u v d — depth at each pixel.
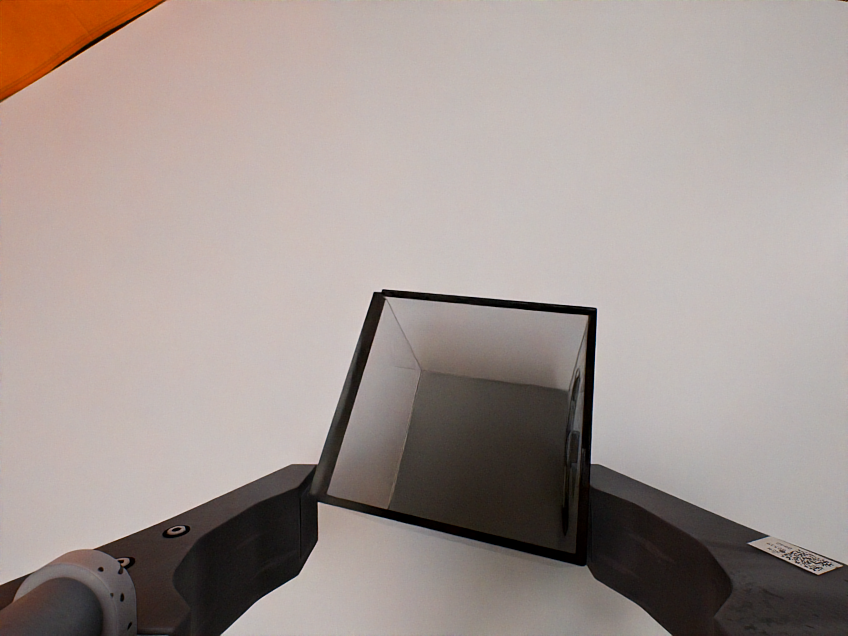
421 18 0.408
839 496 0.167
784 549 0.086
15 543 0.224
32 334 0.299
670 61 0.310
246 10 0.494
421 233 0.275
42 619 0.056
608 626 0.161
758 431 0.183
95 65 0.500
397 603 0.178
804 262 0.216
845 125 0.253
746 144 0.260
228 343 0.262
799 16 0.307
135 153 0.389
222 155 0.361
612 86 0.309
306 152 0.340
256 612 0.187
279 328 0.260
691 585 0.093
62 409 0.262
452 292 0.248
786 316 0.205
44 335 0.296
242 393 0.242
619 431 0.194
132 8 0.544
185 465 0.227
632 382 0.204
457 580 0.178
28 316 0.309
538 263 0.247
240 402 0.240
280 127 0.364
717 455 0.182
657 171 0.263
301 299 0.268
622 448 0.190
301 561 0.126
